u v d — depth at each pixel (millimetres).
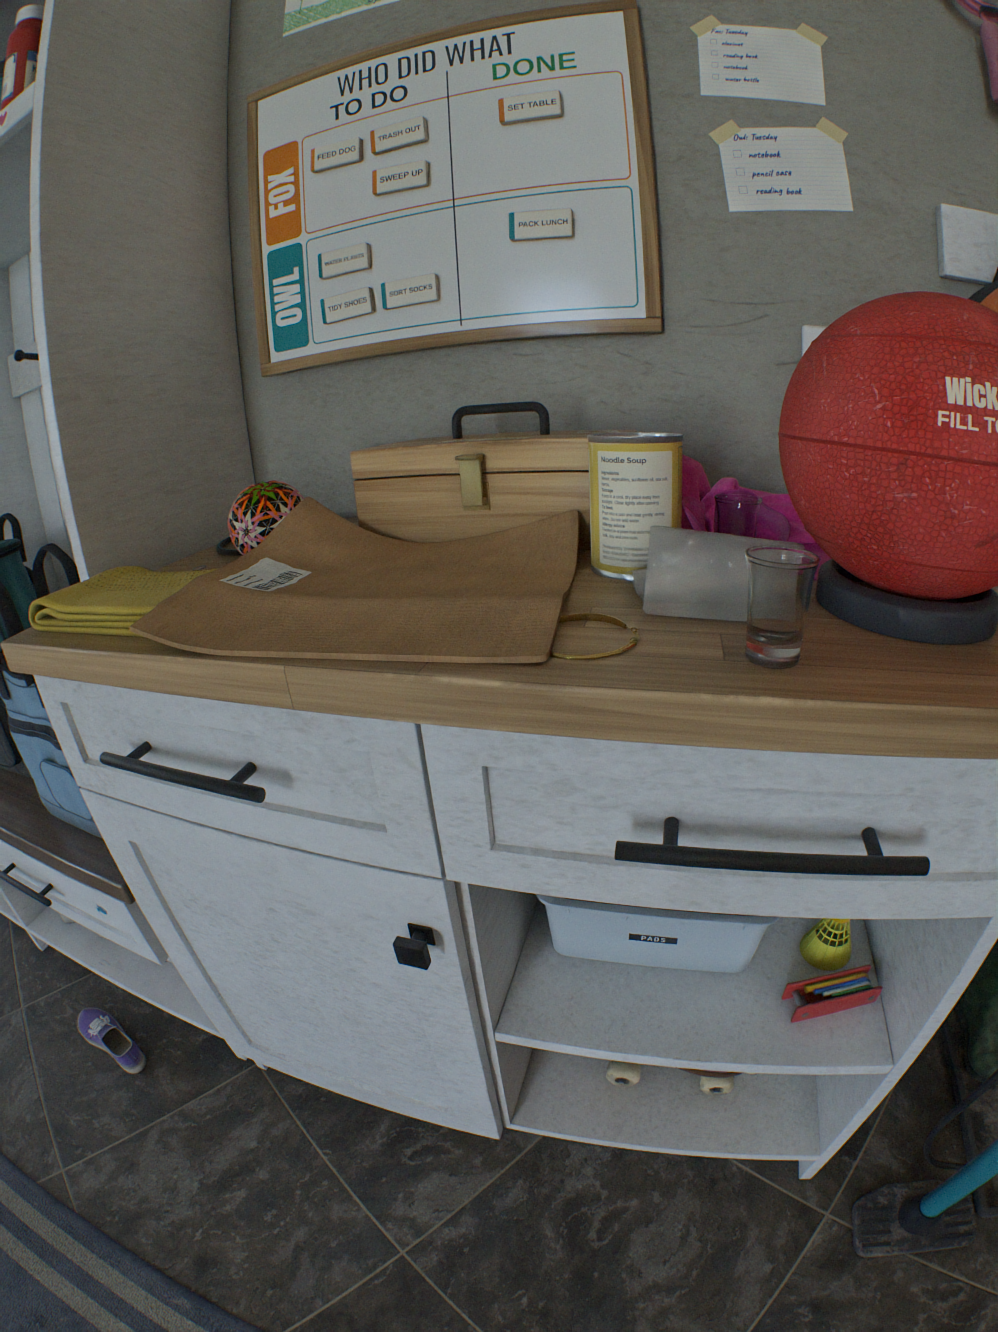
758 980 567
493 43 488
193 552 728
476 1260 528
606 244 582
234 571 473
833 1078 587
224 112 586
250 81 565
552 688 304
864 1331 354
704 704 286
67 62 331
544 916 687
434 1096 628
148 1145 630
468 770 368
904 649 317
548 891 397
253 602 426
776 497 565
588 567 501
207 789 407
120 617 416
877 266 522
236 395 769
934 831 312
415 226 618
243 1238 524
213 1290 441
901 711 260
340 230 638
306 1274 490
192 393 683
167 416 647
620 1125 633
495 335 655
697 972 589
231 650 362
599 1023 542
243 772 420
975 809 299
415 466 568
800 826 335
